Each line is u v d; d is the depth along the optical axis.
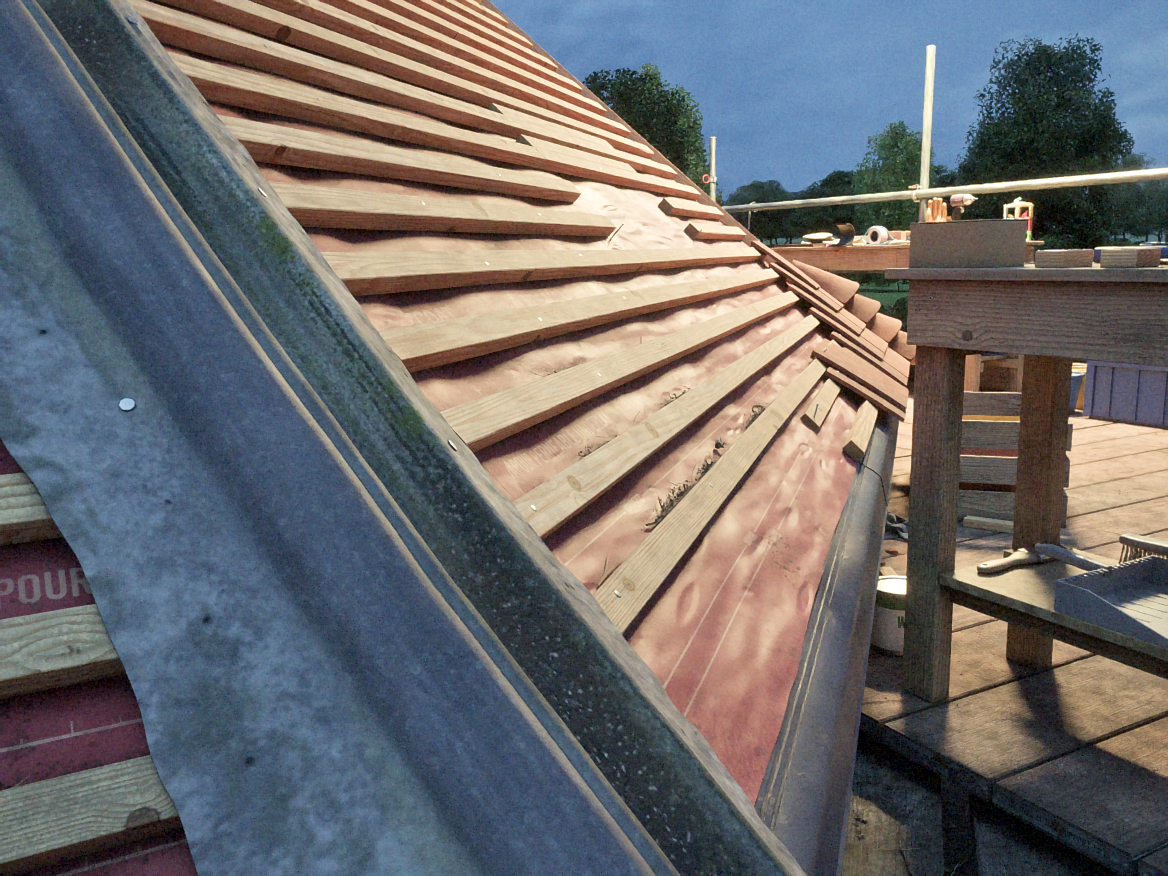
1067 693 1.825
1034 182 5.205
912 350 3.543
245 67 1.261
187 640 0.600
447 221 1.296
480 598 0.718
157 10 1.118
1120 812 1.446
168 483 0.659
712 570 1.065
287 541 0.642
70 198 0.756
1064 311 1.458
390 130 1.445
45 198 0.760
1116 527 2.868
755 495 1.364
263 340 0.744
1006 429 2.870
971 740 1.657
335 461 0.679
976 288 1.584
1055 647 2.031
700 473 1.266
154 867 0.545
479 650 0.624
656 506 1.112
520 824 0.563
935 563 1.745
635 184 2.684
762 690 0.904
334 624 0.619
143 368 0.702
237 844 0.542
